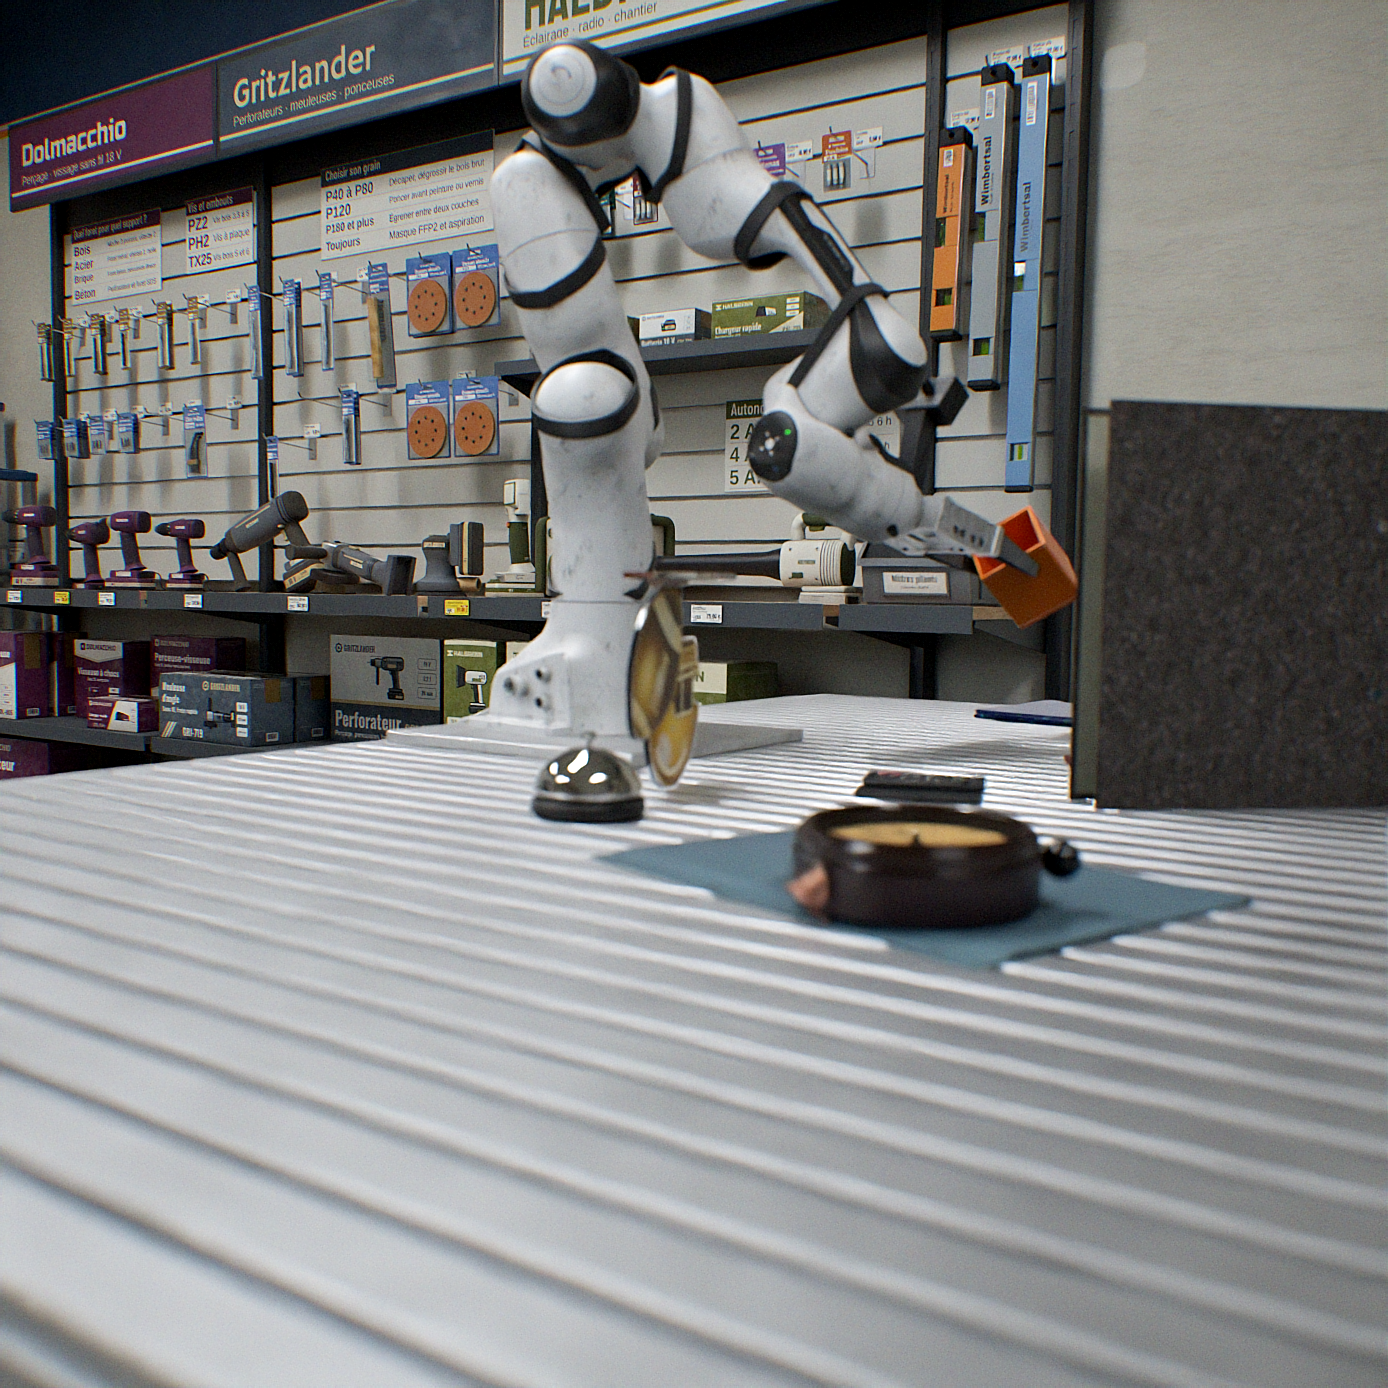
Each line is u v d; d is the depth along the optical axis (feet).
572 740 4.458
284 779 3.748
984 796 3.637
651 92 4.489
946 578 7.495
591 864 2.639
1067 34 8.068
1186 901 2.370
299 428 12.129
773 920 2.206
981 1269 1.067
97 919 2.142
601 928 2.136
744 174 4.438
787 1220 1.146
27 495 14.325
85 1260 1.059
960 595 7.497
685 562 8.779
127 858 2.625
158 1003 1.715
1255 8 7.683
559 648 4.661
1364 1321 0.999
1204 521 3.407
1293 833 3.127
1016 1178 1.261
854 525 4.526
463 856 2.732
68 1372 0.975
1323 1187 1.235
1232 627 3.439
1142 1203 1.197
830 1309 1.004
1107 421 3.515
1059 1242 1.114
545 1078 1.472
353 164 11.562
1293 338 7.662
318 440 11.999
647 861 2.653
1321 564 3.462
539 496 10.509
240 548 11.632
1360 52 7.401
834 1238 1.115
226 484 12.731
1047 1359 0.942
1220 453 3.399
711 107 4.477
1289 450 3.426
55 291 13.946
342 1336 0.957
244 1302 1.000
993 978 1.889
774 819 3.238
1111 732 3.412
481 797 3.477
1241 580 3.433
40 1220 1.124
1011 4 8.346
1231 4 7.752
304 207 11.945
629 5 9.252
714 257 4.596
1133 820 3.283
